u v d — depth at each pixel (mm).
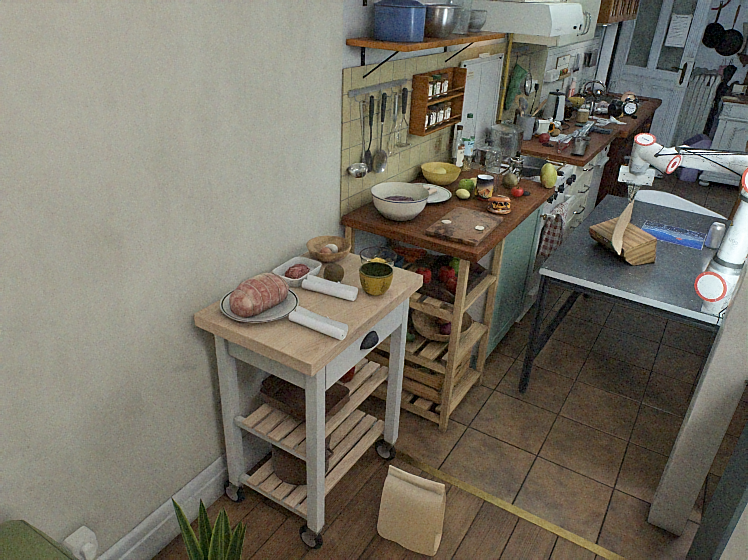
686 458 2061
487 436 2636
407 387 2729
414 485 1997
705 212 4272
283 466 2070
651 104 5298
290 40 1899
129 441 1792
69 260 1442
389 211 2384
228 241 1919
